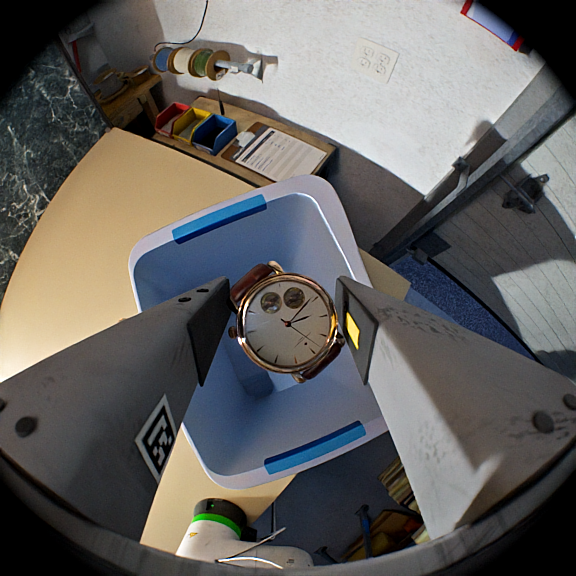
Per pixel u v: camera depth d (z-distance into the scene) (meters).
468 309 1.512
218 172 0.665
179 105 0.755
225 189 0.654
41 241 0.603
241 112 0.826
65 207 0.631
